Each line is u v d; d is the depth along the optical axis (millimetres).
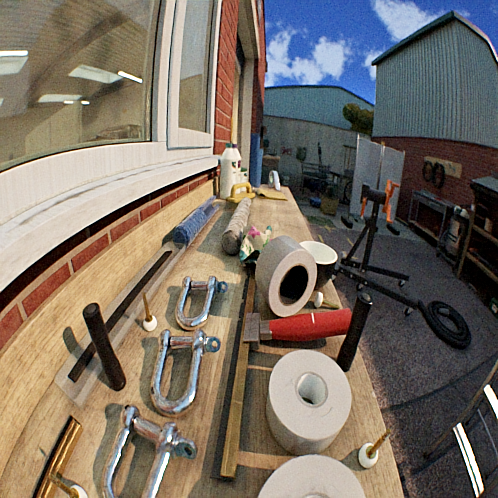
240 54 3021
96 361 198
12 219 104
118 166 345
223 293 374
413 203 4315
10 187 97
